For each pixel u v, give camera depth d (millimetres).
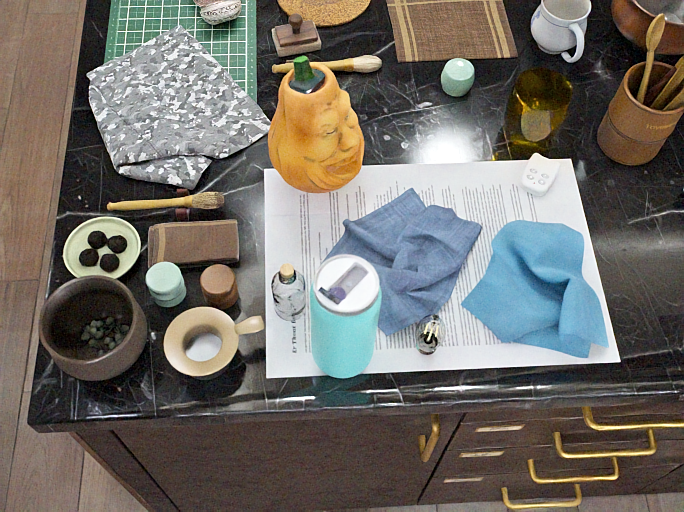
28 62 2216
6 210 1977
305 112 882
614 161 1057
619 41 1165
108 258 944
